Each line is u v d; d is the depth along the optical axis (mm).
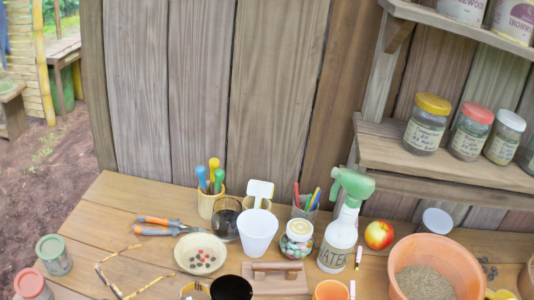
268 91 839
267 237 754
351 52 761
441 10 543
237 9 737
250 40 773
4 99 2095
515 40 515
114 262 731
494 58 706
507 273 810
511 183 630
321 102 839
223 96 859
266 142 919
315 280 777
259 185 890
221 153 954
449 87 769
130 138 966
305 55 778
